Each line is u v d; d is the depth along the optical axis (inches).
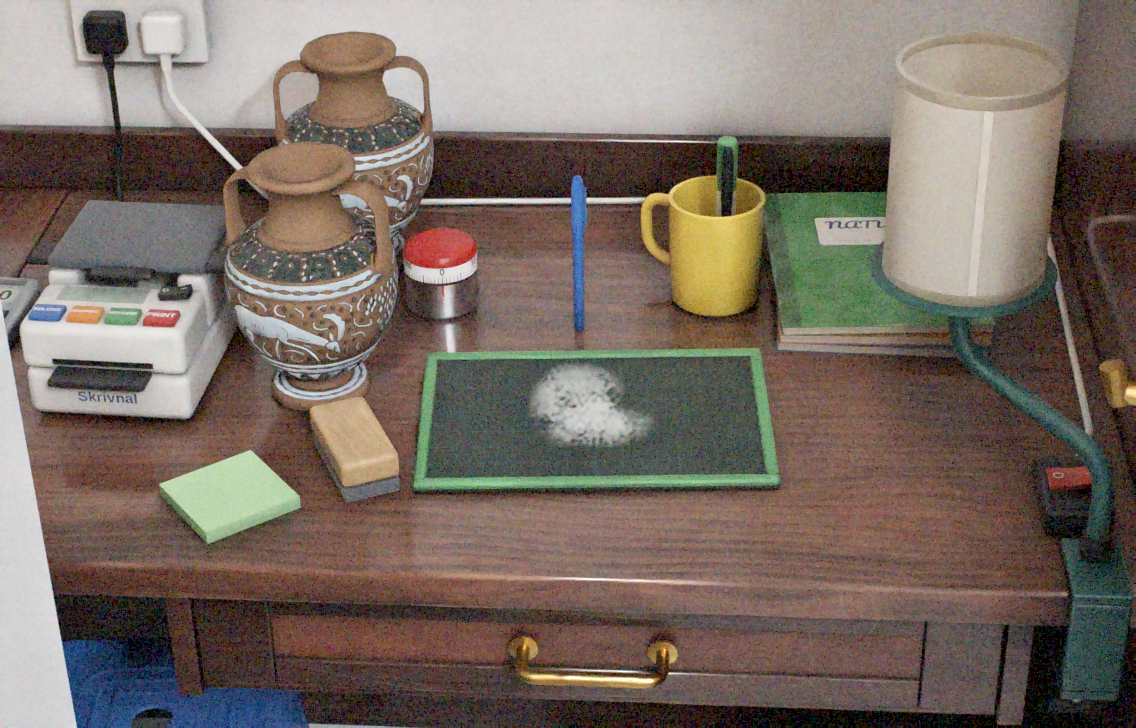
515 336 68.43
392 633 59.95
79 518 60.16
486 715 89.96
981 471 61.24
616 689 60.16
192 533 59.41
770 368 66.40
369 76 68.82
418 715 90.26
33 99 77.33
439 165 76.65
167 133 76.88
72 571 58.49
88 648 76.99
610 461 61.65
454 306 69.18
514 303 70.29
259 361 67.41
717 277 68.25
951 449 62.26
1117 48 64.93
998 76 56.22
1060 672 58.01
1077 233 71.34
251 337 63.03
